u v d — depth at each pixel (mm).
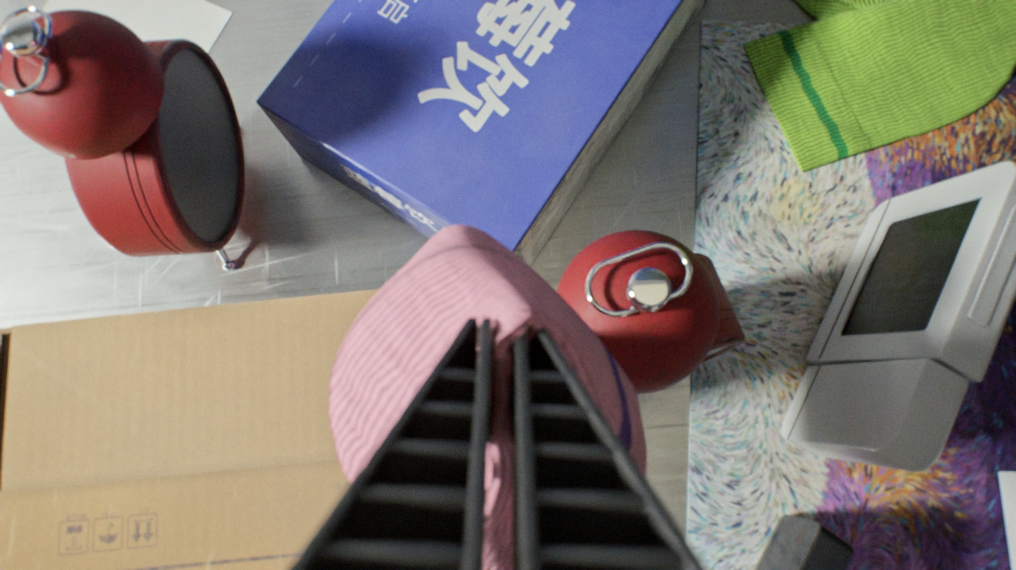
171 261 454
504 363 122
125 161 342
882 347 357
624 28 395
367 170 382
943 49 454
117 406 428
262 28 489
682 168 455
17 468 422
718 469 411
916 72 455
